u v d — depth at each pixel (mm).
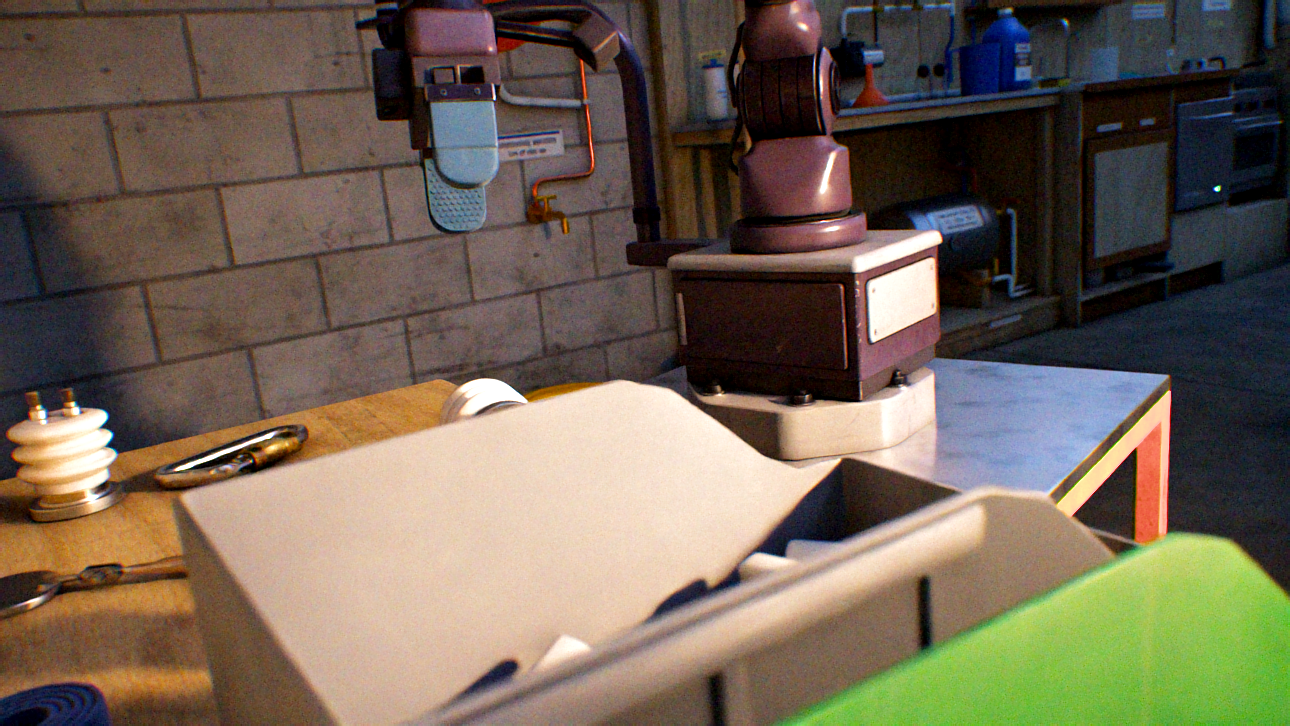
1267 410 2752
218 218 2686
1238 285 4331
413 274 3006
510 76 3084
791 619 182
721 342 959
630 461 340
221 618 224
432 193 682
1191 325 3741
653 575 353
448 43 614
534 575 326
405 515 298
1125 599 176
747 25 885
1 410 2480
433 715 149
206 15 2597
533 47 3107
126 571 514
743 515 372
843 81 3734
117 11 2489
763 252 918
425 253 3016
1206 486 2296
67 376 2547
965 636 156
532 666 314
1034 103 3655
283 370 2839
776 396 936
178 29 2566
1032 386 1043
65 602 503
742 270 923
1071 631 169
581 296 3334
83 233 2519
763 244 915
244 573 275
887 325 898
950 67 3545
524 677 157
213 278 2701
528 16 1090
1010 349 3664
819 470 390
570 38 664
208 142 2645
